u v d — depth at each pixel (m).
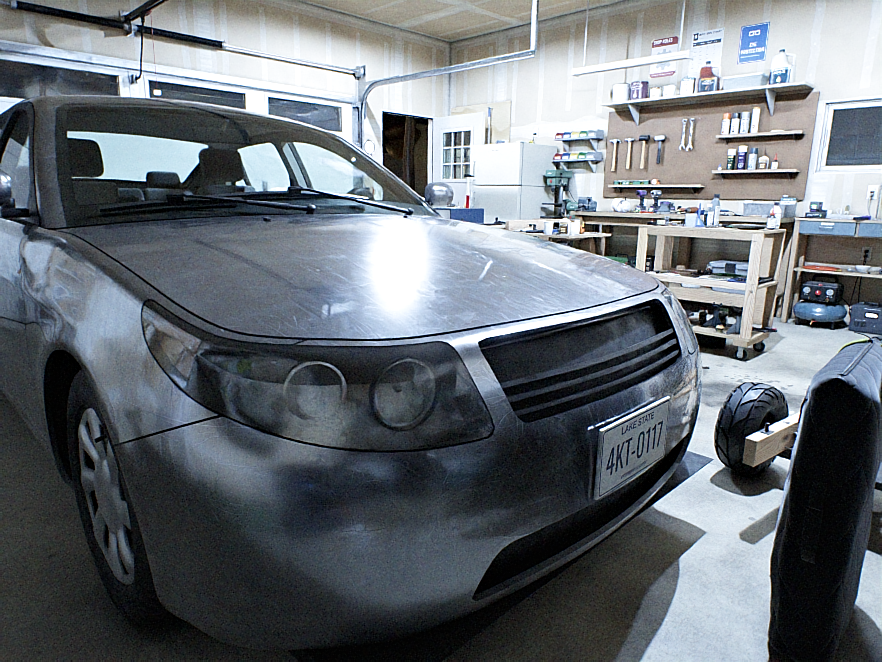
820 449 1.193
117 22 5.049
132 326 1.126
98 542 1.499
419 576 1.003
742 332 3.813
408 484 0.966
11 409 2.804
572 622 1.459
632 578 1.632
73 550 1.715
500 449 1.053
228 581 1.005
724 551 1.765
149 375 1.056
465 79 7.751
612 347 1.392
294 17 6.267
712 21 5.514
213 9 5.681
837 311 4.821
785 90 5.129
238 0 5.832
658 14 5.858
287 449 0.946
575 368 1.222
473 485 1.019
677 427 1.519
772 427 1.964
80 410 1.451
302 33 6.360
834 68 4.898
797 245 4.998
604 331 1.399
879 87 4.705
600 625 1.450
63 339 1.318
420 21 6.924
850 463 1.164
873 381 1.213
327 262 1.392
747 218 4.945
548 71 6.843
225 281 1.222
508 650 1.365
